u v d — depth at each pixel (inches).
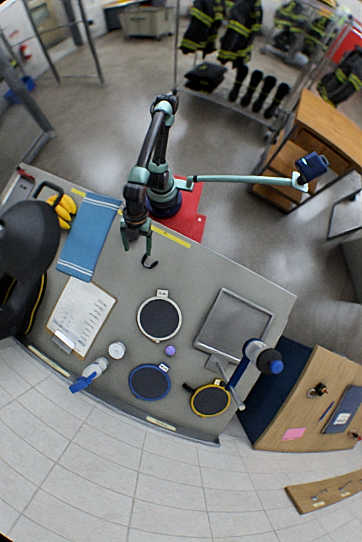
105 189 66.11
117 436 19.31
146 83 72.95
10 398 13.69
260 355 16.48
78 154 66.82
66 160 66.27
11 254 10.09
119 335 28.17
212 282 29.83
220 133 71.57
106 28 75.97
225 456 22.65
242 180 24.75
